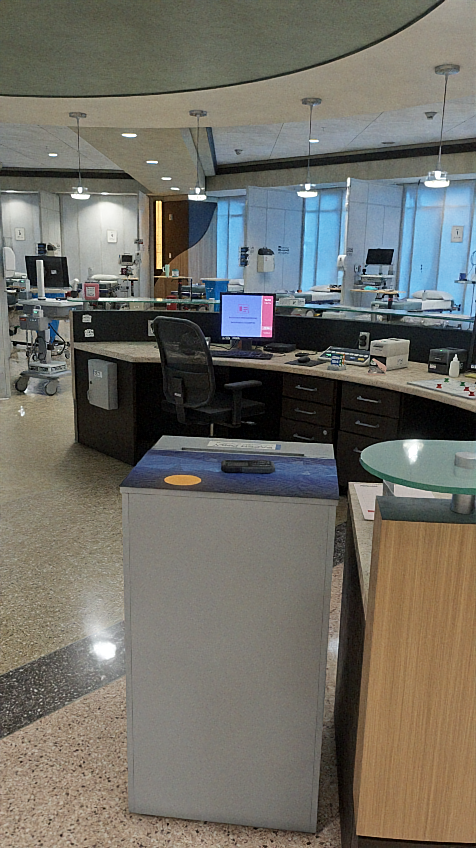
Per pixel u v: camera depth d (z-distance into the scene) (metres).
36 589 2.868
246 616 1.549
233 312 4.491
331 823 1.719
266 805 1.670
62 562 3.120
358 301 12.671
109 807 1.753
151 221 17.300
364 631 1.362
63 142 12.496
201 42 3.157
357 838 1.317
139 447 4.976
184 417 4.115
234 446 1.834
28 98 4.353
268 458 1.731
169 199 16.961
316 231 14.637
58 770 1.874
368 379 3.702
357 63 3.399
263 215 13.957
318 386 3.986
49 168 16.505
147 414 5.143
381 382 3.636
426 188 12.701
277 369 4.089
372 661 1.196
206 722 1.631
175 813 1.708
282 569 1.510
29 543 3.314
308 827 1.672
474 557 1.134
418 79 3.679
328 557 1.491
